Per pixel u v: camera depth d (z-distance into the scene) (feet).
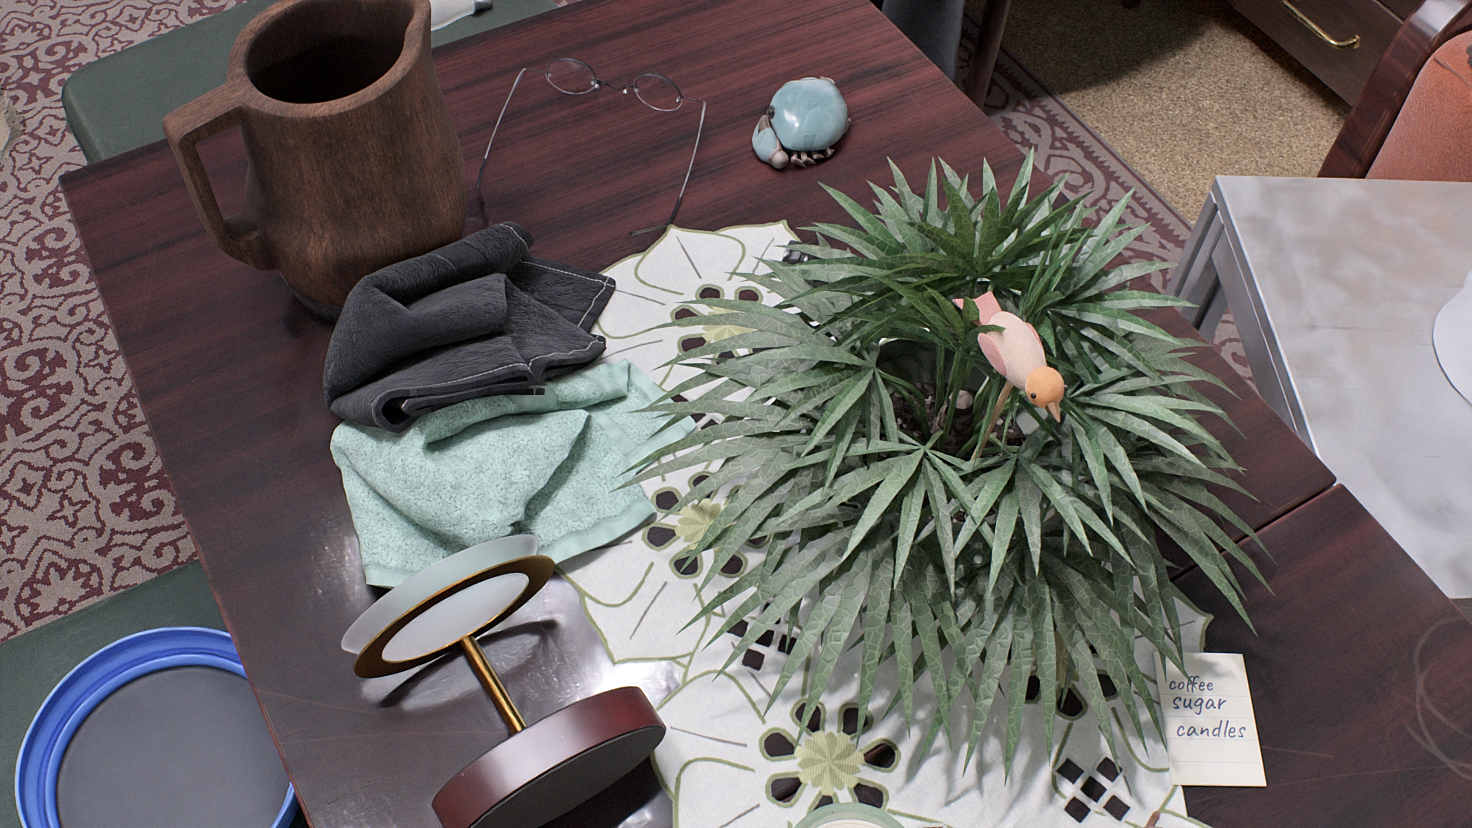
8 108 5.829
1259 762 2.224
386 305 2.378
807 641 2.035
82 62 6.083
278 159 2.350
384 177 2.404
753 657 2.315
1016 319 1.854
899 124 3.133
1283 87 6.359
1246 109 6.243
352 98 2.269
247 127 2.340
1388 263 3.352
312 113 2.257
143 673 2.824
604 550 2.424
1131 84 6.303
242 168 2.964
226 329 2.690
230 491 2.465
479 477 2.321
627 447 2.533
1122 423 1.986
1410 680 2.332
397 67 2.307
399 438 2.323
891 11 5.247
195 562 3.046
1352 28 5.631
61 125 5.825
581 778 2.056
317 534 2.420
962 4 5.061
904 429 2.340
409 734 2.204
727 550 2.109
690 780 2.177
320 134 2.288
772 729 2.235
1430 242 3.407
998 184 3.029
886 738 2.234
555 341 2.577
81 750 2.725
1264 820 2.171
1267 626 2.388
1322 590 2.437
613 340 2.710
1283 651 2.359
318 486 2.480
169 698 2.804
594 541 2.396
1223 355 5.306
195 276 2.771
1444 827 2.169
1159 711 2.280
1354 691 2.316
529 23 3.299
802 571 2.050
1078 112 6.161
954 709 2.269
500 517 2.304
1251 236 3.383
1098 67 6.365
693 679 2.283
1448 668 2.349
